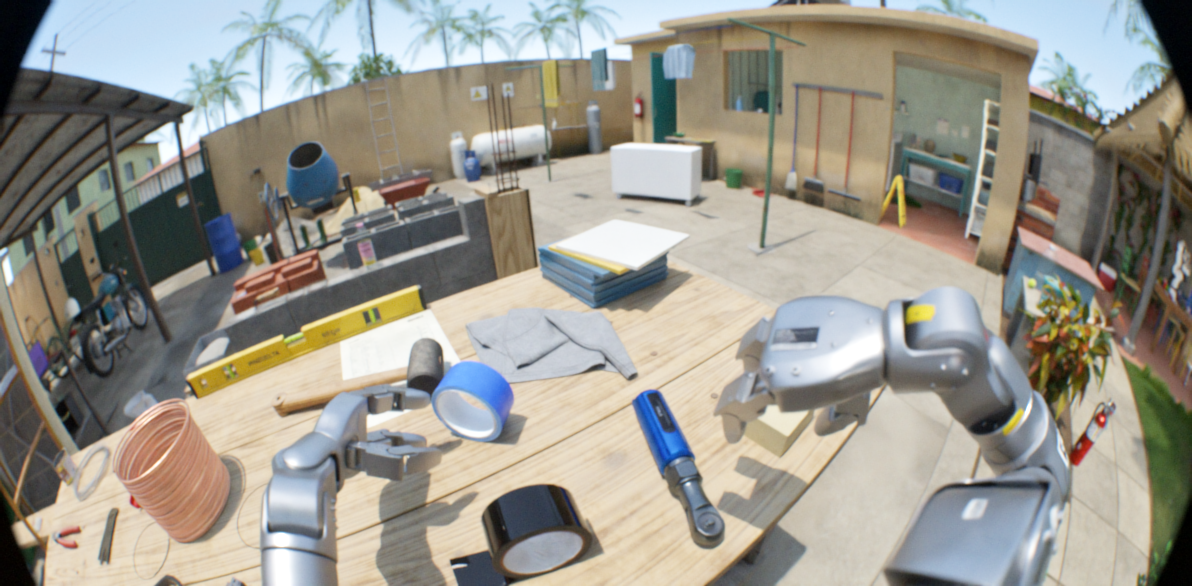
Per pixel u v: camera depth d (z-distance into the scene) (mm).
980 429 172
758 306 732
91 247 2597
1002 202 2346
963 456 1141
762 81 6450
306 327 651
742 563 742
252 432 461
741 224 3798
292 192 2973
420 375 516
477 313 767
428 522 369
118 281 2134
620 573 320
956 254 3086
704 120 5426
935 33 2231
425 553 334
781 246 3258
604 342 624
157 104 2036
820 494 1195
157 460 300
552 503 305
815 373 207
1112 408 558
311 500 197
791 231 3603
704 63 4968
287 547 162
